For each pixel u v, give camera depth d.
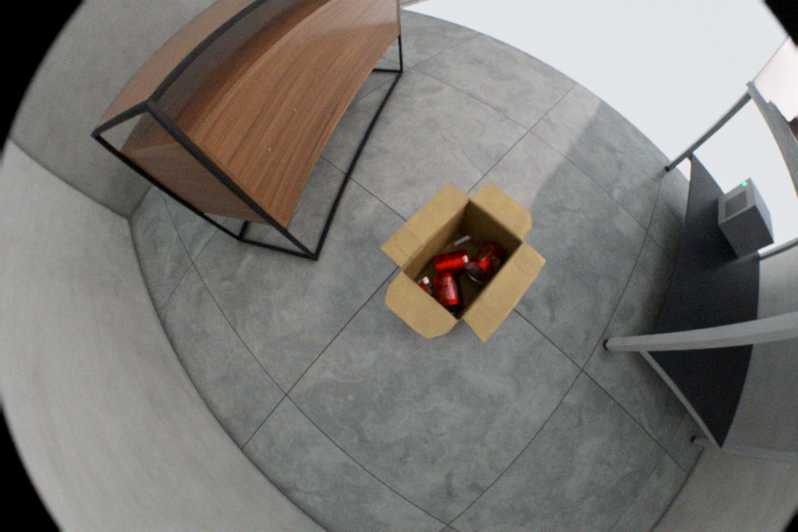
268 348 0.858
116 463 0.232
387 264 0.934
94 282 0.516
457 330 0.882
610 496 0.701
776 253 0.574
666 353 0.626
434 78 1.187
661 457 0.725
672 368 0.613
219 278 0.918
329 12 0.442
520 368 0.851
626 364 0.845
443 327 0.632
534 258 0.672
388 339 0.874
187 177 0.428
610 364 0.847
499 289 0.650
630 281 0.927
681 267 0.698
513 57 1.277
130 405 0.423
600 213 0.999
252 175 0.476
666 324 0.649
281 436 0.781
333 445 0.782
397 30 0.891
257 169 0.486
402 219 0.976
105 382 0.368
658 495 0.666
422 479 0.757
